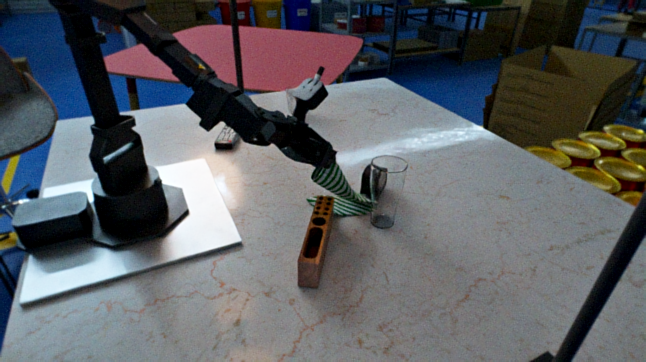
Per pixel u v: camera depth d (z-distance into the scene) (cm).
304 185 92.7
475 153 109.6
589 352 56.6
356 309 61.9
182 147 107.3
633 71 239.8
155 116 125.0
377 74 433.4
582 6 510.9
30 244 69.6
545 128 231.9
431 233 78.7
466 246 75.7
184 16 436.2
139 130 115.8
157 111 128.6
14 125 169.0
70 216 70.4
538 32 538.6
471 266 71.0
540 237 78.7
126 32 397.1
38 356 53.5
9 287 75.0
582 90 211.0
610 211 87.3
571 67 277.3
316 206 75.6
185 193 86.5
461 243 76.4
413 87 398.2
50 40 521.8
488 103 259.5
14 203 183.8
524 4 486.8
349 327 59.0
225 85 58.9
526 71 228.5
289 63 192.8
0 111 180.1
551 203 89.3
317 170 78.5
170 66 57.7
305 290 65.0
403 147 111.4
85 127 116.4
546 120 229.5
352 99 143.9
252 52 209.1
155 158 101.6
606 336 59.0
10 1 666.1
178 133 114.8
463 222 82.2
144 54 199.0
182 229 75.9
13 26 589.7
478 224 81.7
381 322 60.0
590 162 146.9
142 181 75.3
